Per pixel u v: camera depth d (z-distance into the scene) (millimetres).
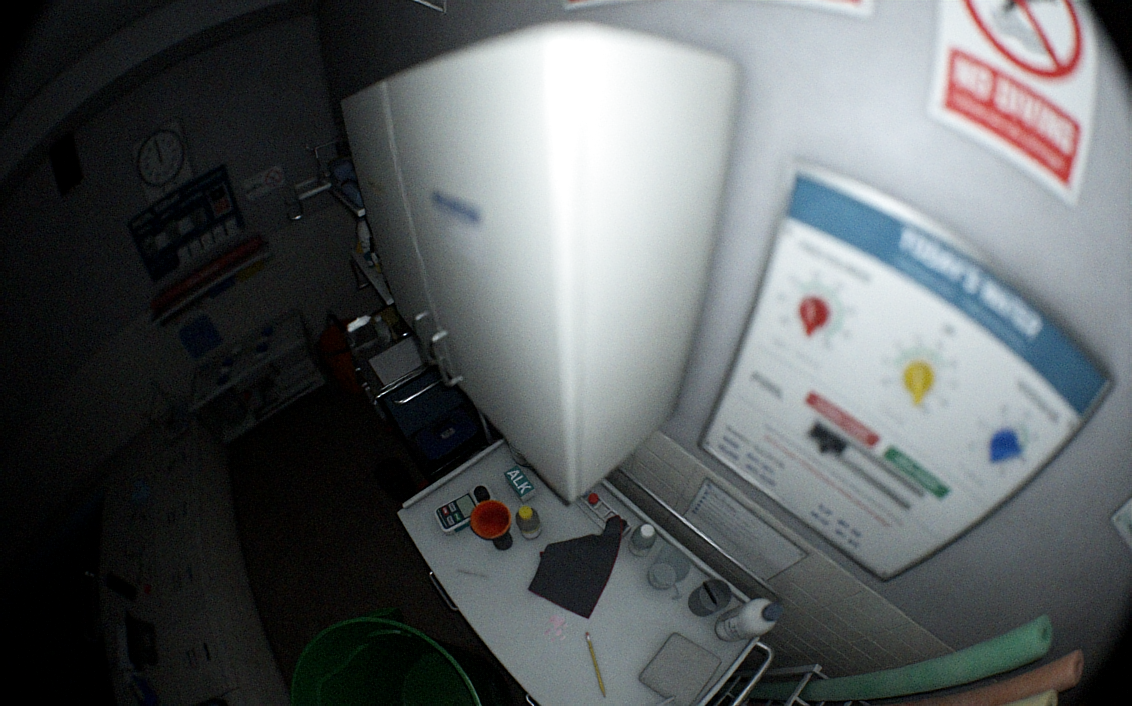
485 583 795
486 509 807
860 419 360
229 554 1307
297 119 1673
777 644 746
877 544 383
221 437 1996
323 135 1868
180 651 620
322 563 1522
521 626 713
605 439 511
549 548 845
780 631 708
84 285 885
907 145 203
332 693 677
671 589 766
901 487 329
